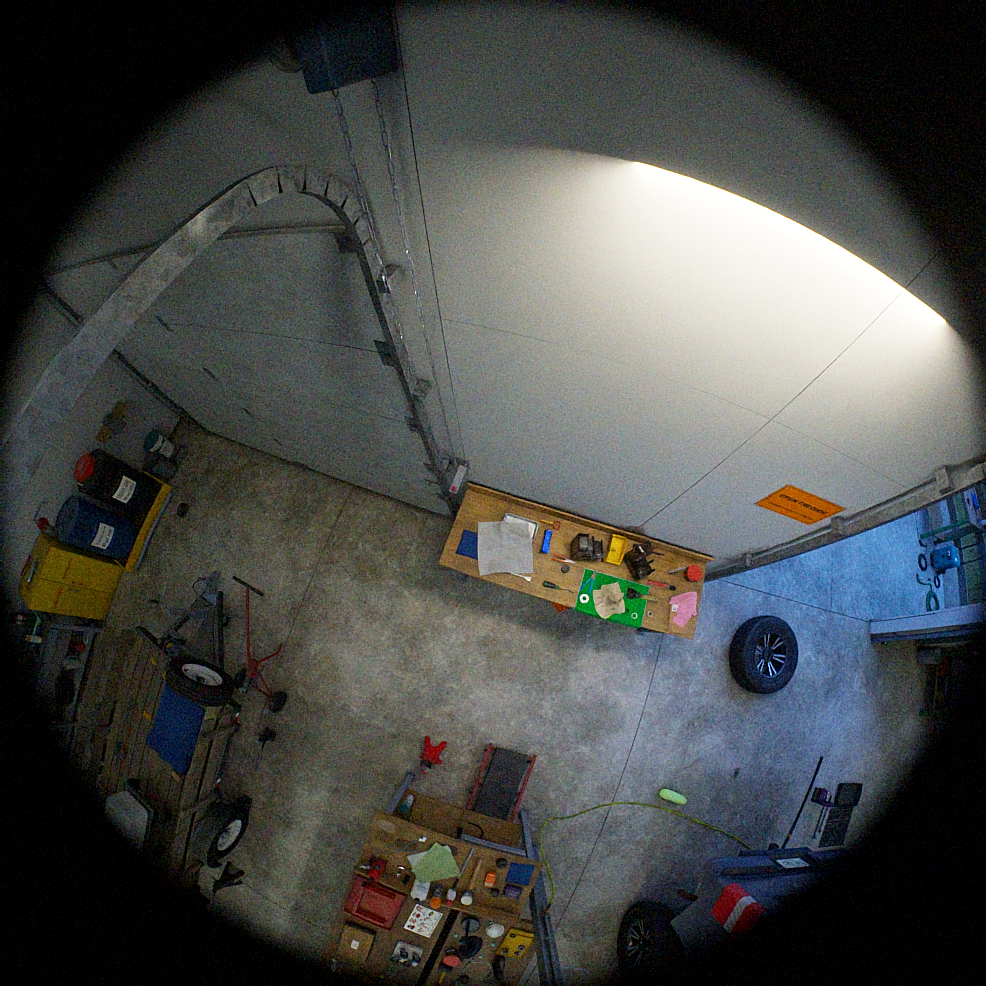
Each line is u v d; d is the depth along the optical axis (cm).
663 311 82.5
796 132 31.6
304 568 321.1
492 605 310.2
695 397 106.1
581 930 181.2
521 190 64.8
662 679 280.6
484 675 286.5
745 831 210.8
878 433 78.6
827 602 297.6
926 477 79.2
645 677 282.2
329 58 28.9
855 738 232.3
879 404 70.3
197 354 181.5
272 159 63.9
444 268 93.0
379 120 49.5
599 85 38.8
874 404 71.5
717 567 242.9
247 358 168.3
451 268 92.3
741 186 46.0
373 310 110.4
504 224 74.6
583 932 179.9
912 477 83.4
